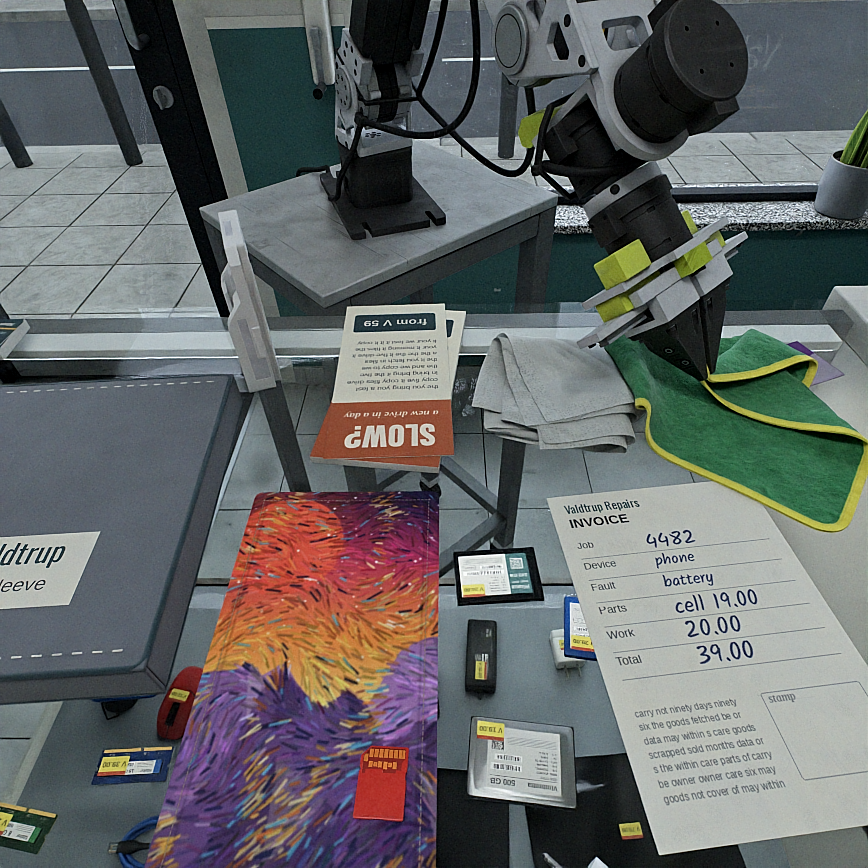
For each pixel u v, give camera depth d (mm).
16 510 368
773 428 448
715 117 329
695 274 410
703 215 1568
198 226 1620
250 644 336
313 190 833
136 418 427
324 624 343
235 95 1365
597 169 396
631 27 404
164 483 381
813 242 1611
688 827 268
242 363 473
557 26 387
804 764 285
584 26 355
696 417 460
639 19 375
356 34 604
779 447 435
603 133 395
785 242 1611
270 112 1390
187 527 357
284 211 784
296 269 671
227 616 348
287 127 1414
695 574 362
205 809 277
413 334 540
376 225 725
